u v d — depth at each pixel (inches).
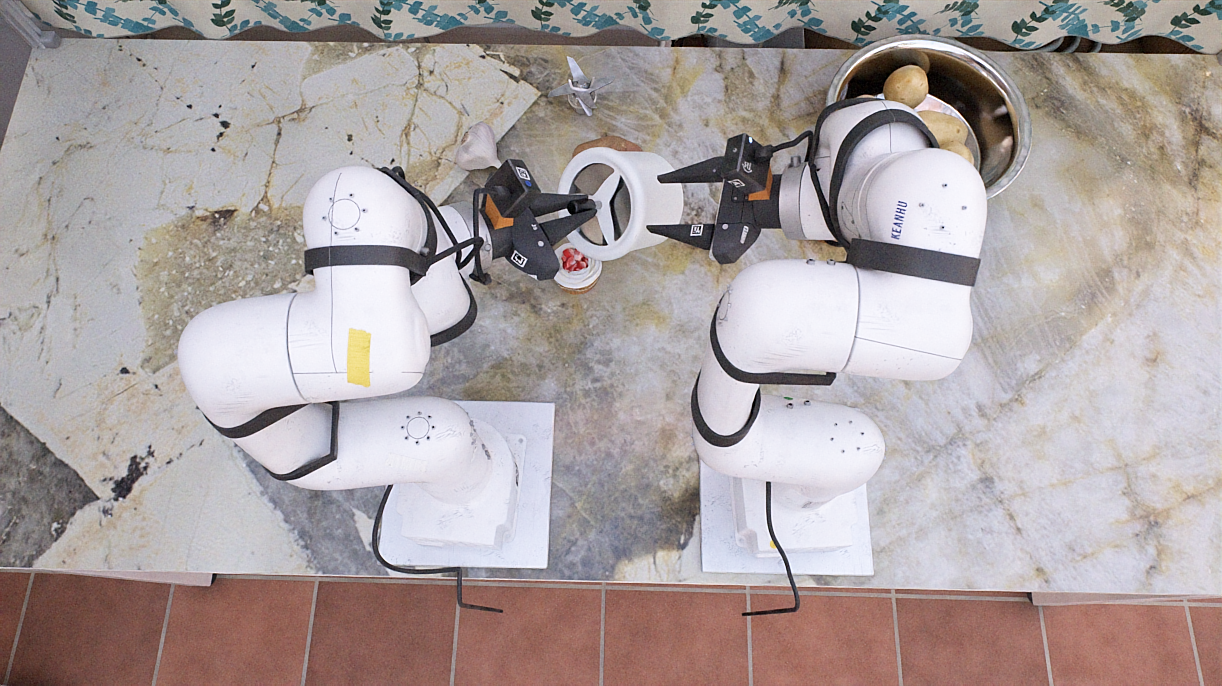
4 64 57.07
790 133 46.37
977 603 67.22
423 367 23.42
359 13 47.68
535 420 40.45
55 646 66.53
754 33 47.63
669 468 40.03
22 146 46.38
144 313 42.93
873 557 38.56
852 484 29.54
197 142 46.41
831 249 43.93
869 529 38.62
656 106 47.03
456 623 66.94
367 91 47.49
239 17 48.05
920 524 39.06
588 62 48.08
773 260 23.51
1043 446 40.28
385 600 67.58
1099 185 45.14
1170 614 66.85
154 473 40.09
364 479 29.31
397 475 29.33
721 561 38.14
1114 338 42.15
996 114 44.46
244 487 39.84
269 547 38.88
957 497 39.48
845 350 22.52
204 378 22.02
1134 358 41.78
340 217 22.10
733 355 23.68
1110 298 42.89
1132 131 46.29
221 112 47.07
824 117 30.14
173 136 46.55
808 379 24.07
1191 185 45.11
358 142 46.34
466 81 47.68
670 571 38.40
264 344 21.84
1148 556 38.50
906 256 22.01
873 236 23.36
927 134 25.97
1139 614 66.86
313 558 38.70
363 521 39.26
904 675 65.43
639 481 39.82
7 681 65.67
